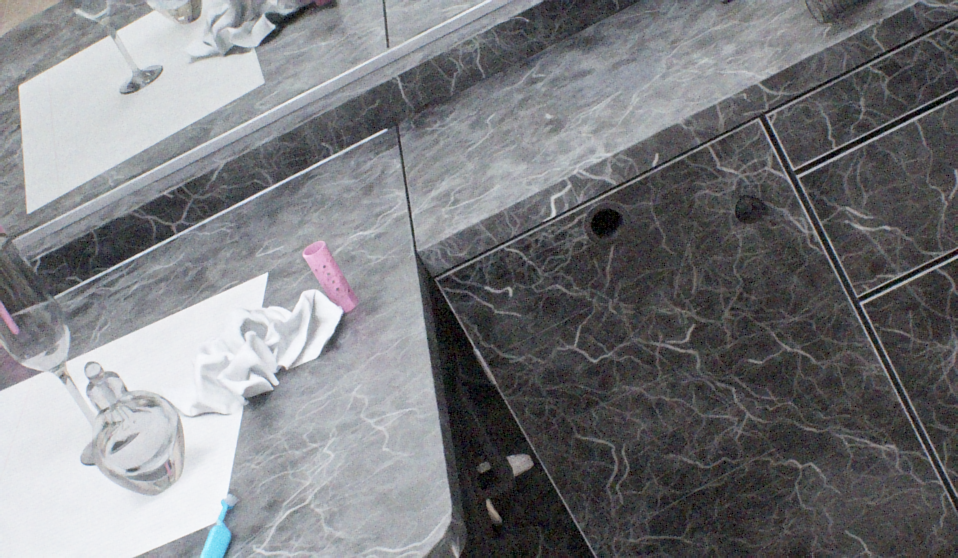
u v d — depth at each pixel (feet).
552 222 8.251
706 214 8.281
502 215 8.218
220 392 7.992
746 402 8.561
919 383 8.582
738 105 8.130
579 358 8.450
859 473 8.701
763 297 8.413
